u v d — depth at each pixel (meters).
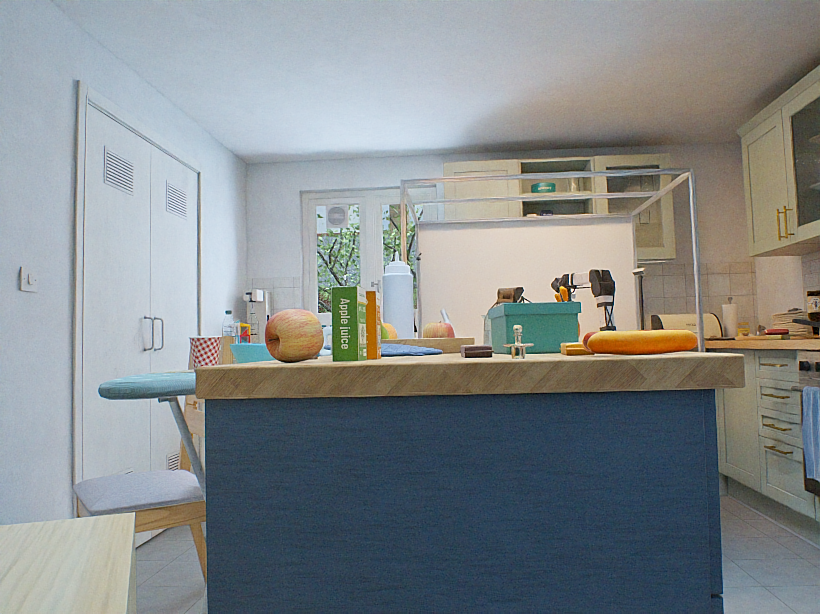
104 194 2.788
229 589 0.792
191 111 3.622
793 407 2.780
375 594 0.778
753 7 2.600
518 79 3.304
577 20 2.698
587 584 0.760
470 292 3.771
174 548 2.967
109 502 1.943
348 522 0.786
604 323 2.849
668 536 0.756
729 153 4.430
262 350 1.666
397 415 0.790
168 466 3.309
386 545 0.781
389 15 2.625
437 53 2.985
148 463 3.107
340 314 0.889
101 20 2.580
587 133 4.192
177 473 2.275
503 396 0.781
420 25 2.715
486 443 0.779
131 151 3.031
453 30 2.766
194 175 3.762
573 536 0.765
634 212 3.665
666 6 2.590
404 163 4.603
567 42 2.899
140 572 2.645
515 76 3.265
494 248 3.777
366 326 0.970
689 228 4.420
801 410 2.634
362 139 4.211
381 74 3.203
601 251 3.731
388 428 0.789
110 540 0.667
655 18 2.688
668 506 0.758
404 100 3.555
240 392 0.776
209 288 3.942
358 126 3.959
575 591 0.760
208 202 3.963
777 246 3.383
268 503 0.795
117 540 0.666
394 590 0.777
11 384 2.164
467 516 0.776
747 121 4.003
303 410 0.799
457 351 1.414
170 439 3.352
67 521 0.744
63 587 0.532
